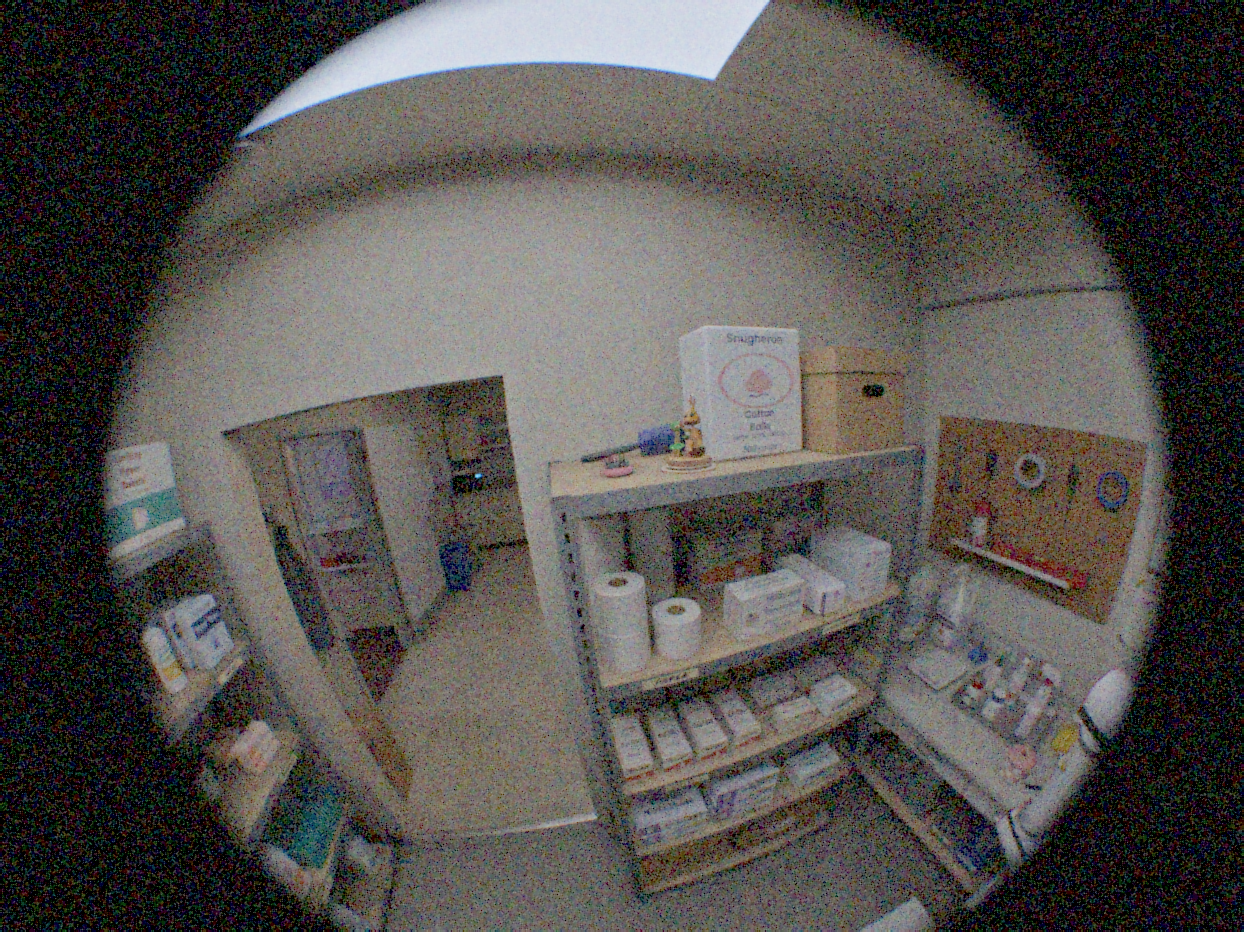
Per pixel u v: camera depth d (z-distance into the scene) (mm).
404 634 2907
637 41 438
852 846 1118
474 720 2140
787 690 1090
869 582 897
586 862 1236
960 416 1187
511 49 417
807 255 1075
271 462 1481
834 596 860
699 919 939
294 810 826
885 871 943
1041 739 620
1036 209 619
